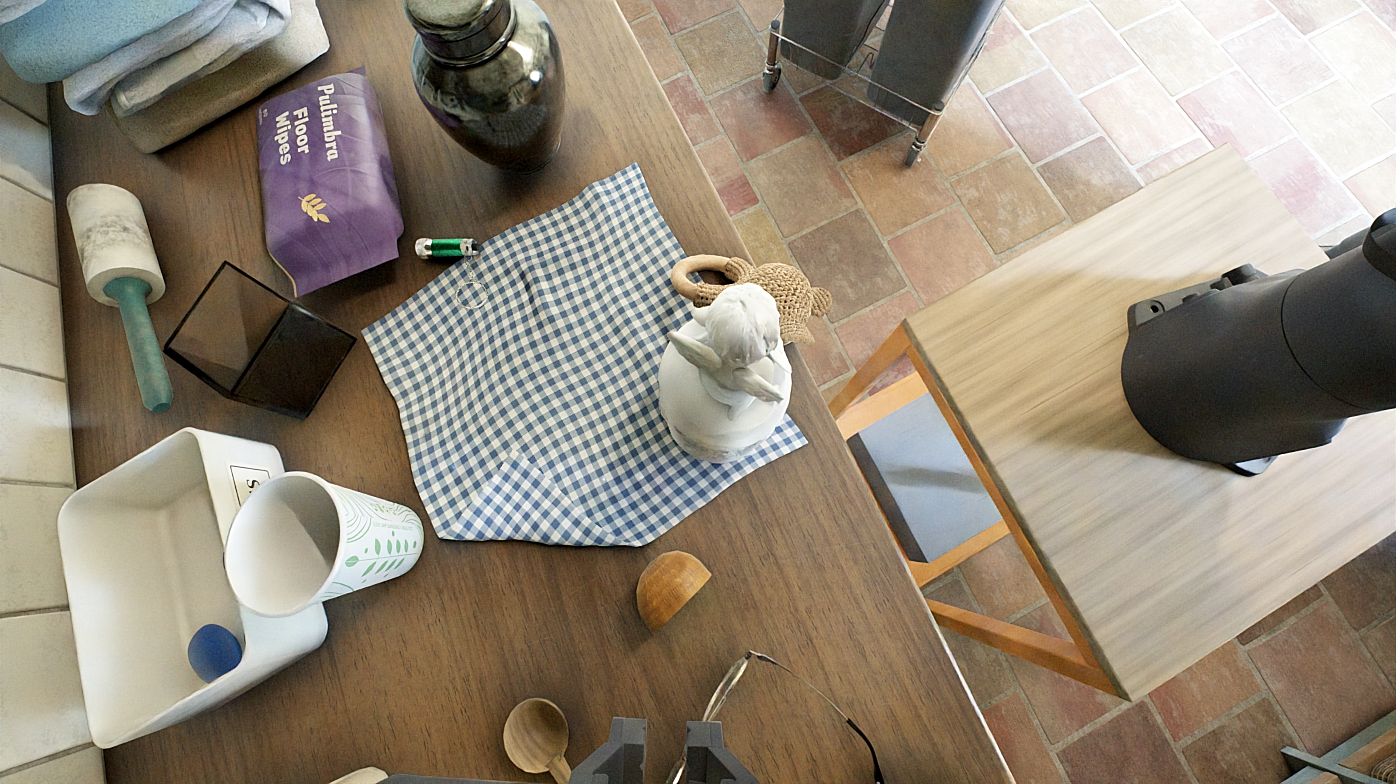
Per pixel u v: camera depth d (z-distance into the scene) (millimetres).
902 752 341
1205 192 545
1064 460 488
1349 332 326
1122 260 533
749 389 275
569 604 379
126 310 430
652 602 326
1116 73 1492
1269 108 1430
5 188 464
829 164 1479
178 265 477
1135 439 488
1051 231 1384
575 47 506
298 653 359
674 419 328
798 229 1434
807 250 1417
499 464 407
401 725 366
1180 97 1458
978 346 521
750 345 239
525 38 367
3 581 357
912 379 1159
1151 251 533
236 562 298
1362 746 982
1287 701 1078
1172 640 444
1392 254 305
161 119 489
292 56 504
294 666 381
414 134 494
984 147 1460
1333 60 1455
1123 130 1443
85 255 426
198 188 498
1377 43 1459
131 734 306
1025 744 1097
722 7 1649
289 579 324
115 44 421
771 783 342
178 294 469
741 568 377
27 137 504
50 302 465
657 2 1673
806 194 1460
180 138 508
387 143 473
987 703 1123
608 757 184
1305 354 353
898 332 559
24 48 405
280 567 324
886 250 1403
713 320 244
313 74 523
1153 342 479
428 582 390
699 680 360
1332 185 1360
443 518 399
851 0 1175
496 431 414
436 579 390
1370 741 983
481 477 405
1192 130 1428
